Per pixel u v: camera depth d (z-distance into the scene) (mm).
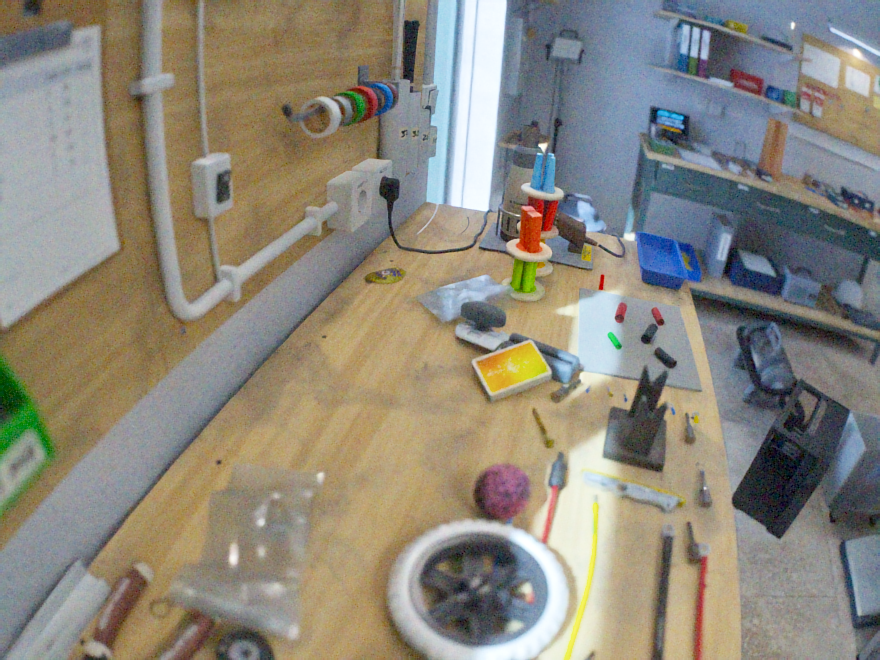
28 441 221
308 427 625
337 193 847
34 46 256
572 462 598
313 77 711
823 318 2481
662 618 403
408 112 1016
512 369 701
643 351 797
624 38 2697
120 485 507
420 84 1162
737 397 2164
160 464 581
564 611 409
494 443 622
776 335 2170
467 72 2178
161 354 534
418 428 637
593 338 820
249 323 741
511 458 602
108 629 333
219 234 599
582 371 753
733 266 2738
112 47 351
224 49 505
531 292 924
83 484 446
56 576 396
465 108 2266
